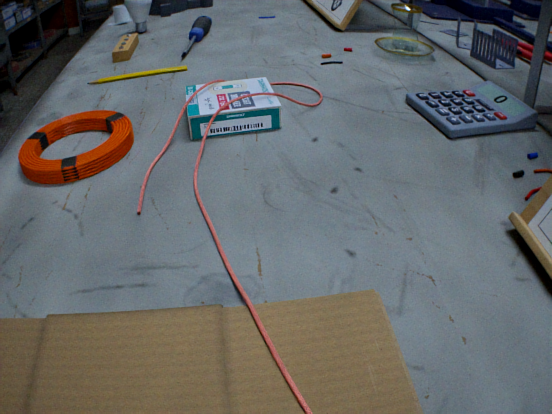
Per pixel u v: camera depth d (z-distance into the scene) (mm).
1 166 462
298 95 572
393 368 244
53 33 4054
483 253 328
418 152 452
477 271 313
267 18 930
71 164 418
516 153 452
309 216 373
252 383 241
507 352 251
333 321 276
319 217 371
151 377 243
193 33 781
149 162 449
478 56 716
